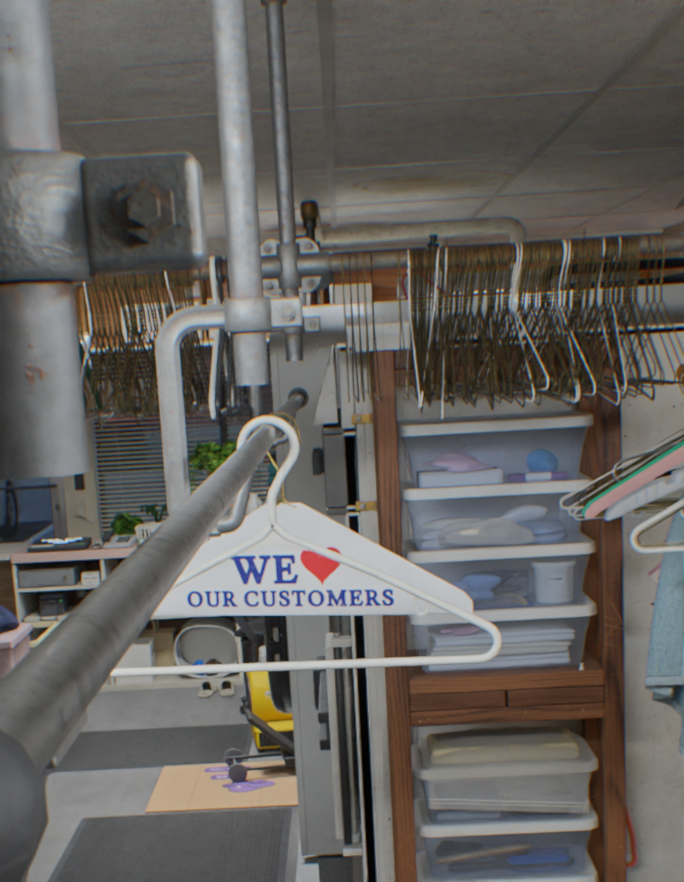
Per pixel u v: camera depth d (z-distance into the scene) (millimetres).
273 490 1420
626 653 3041
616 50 2947
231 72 1156
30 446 330
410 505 2984
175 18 2437
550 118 3813
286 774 7063
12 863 250
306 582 1687
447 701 2766
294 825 6321
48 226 317
